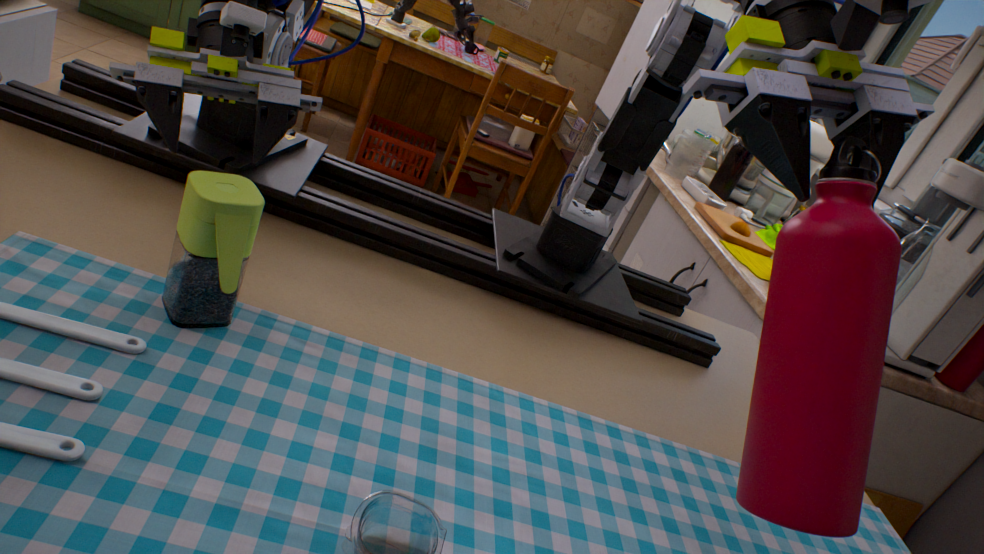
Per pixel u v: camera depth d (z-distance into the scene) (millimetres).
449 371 741
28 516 422
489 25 4466
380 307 799
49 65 1356
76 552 415
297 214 886
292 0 868
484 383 748
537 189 4079
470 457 634
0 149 762
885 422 1427
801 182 436
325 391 632
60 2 3982
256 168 879
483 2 4438
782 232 439
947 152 1964
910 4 432
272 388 607
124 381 545
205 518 470
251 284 733
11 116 815
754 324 1476
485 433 674
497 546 554
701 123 2660
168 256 716
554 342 898
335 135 3923
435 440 635
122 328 596
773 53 446
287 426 575
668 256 1945
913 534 1589
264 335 666
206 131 890
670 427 830
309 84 4008
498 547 554
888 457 1478
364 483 555
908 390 1388
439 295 882
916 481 1521
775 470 414
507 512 592
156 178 847
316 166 1013
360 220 892
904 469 1500
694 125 2663
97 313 599
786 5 469
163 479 483
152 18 3970
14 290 582
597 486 673
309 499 519
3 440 450
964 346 1411
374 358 706
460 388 722
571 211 976
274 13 835
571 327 957
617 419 797
